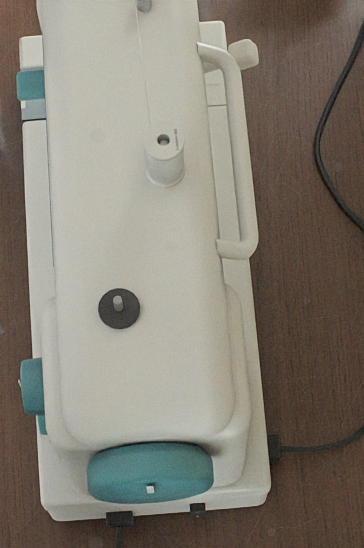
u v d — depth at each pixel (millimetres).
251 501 1091
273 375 1160
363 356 1164
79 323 876
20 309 1183
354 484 1130
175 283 881
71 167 909
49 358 892
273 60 1253
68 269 889
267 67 1251
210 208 904
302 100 1240
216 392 861
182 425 860
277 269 1190
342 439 1132
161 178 890
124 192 901
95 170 907
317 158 1216
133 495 891
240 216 923
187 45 938
